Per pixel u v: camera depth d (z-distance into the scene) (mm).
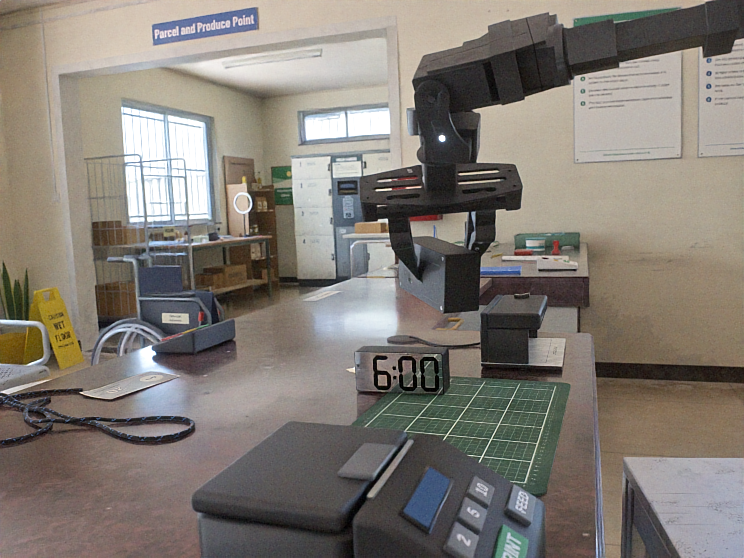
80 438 735
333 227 8823
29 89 5083
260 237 7922
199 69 7468
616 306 3841
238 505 358
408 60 4063
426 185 569
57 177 5096
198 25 4507
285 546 351
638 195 3724
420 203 562
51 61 4978
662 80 3597
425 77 487
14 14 5037
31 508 557
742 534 490
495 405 797
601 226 3812
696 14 414
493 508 395
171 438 725
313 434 458
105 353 5140
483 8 3874
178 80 7524
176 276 3171
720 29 408
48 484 608
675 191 3656
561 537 480
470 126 520
